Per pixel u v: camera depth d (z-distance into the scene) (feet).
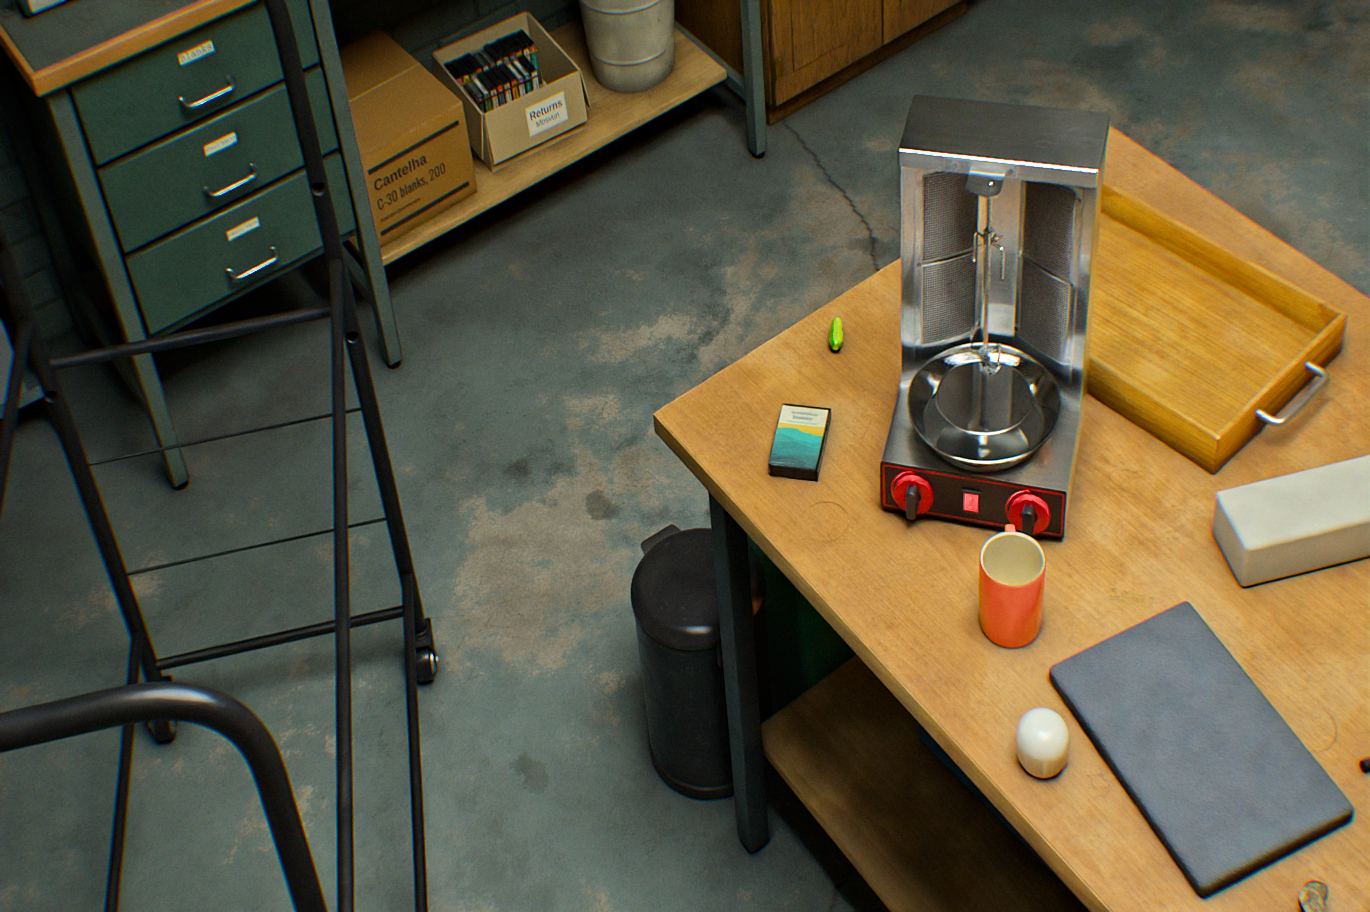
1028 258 7.428
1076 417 7.555
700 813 10.031
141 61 10.631
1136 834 6.497
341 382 8.532
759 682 9.794
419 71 13.000
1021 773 6.709
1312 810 6.427
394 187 12.631
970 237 7.442
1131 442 7.802
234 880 10.028
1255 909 6.264
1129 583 7.275
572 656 10.870
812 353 8.371
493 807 10.186
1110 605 7.208
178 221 11.230
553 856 9.931
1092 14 14.985
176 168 11.064
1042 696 6.937
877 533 7.576
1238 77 14.202
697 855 9.850
